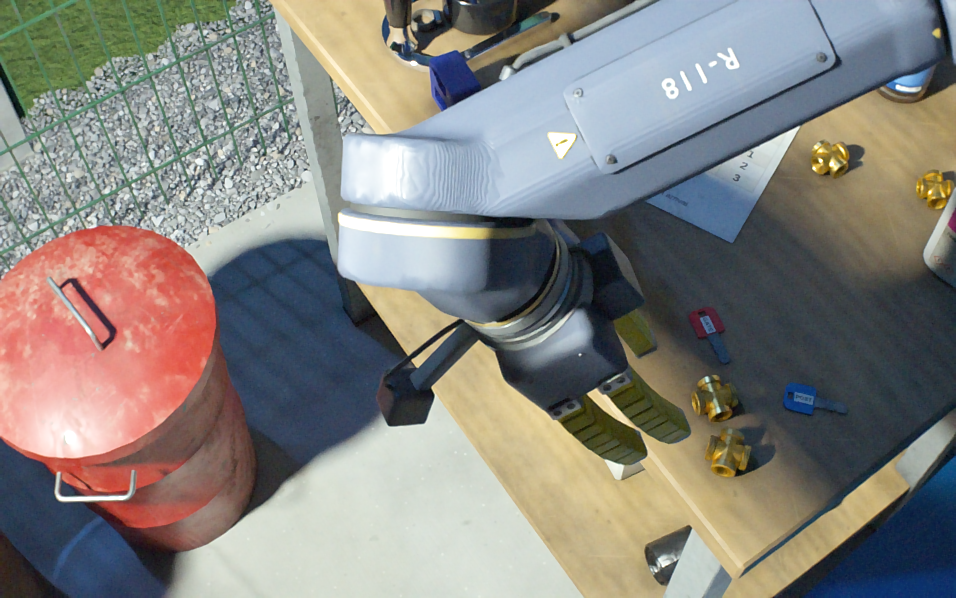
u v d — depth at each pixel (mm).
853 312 847
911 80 937
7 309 1283
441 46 1025
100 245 1332
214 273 1842
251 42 2148
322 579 1542
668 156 438
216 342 1292
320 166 1432
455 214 451
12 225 1920
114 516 1438
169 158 1990
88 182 1973
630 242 893
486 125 448
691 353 834
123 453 1218
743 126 433
